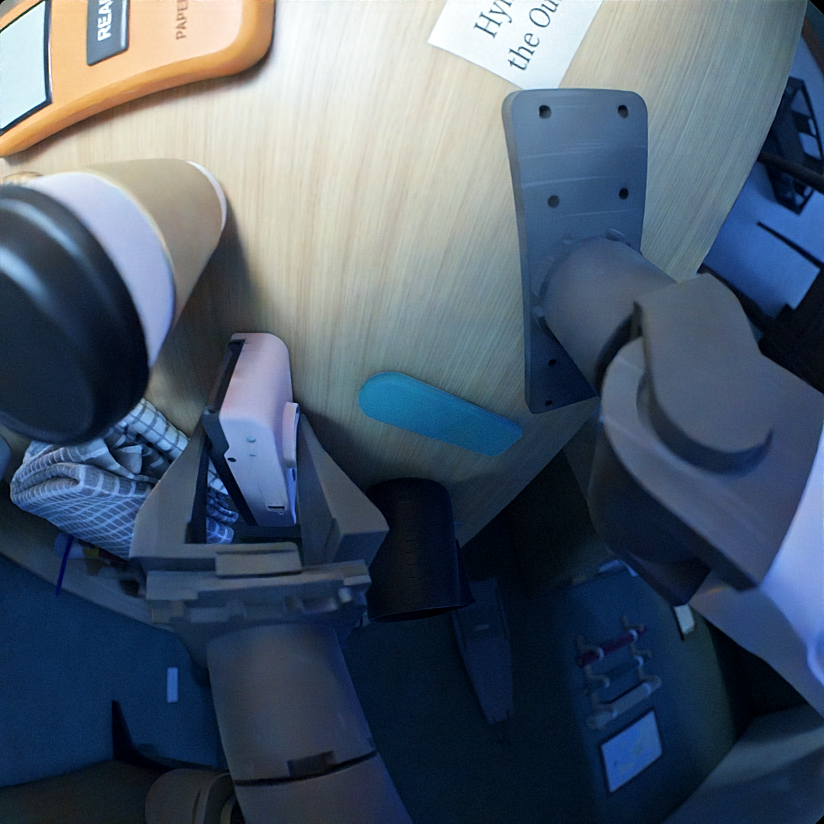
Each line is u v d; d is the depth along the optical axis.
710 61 0.051
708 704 1.127
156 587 0.075
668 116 0.083
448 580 0.233
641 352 0.081
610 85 0.077
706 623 1.622
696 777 0.719
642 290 0.095
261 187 0.105
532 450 0.286
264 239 0.122
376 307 0.159
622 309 0.099
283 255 0.130
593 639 1.494
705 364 0.061
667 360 0.067
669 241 0.138
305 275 0.139
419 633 1.392
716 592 0.057
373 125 0.094
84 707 0.251
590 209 0.117
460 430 0.228
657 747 0.952
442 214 0.126
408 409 0.204
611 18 0.051
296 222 0.120
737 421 0.050
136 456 0.152
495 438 0.242
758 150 0.080
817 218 0.716
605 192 0.110
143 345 0.051
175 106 0.069
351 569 0.112
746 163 0.090
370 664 1.237
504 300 0.164
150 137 0.074
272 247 0.126
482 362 0.197
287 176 0.104
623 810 0.677
